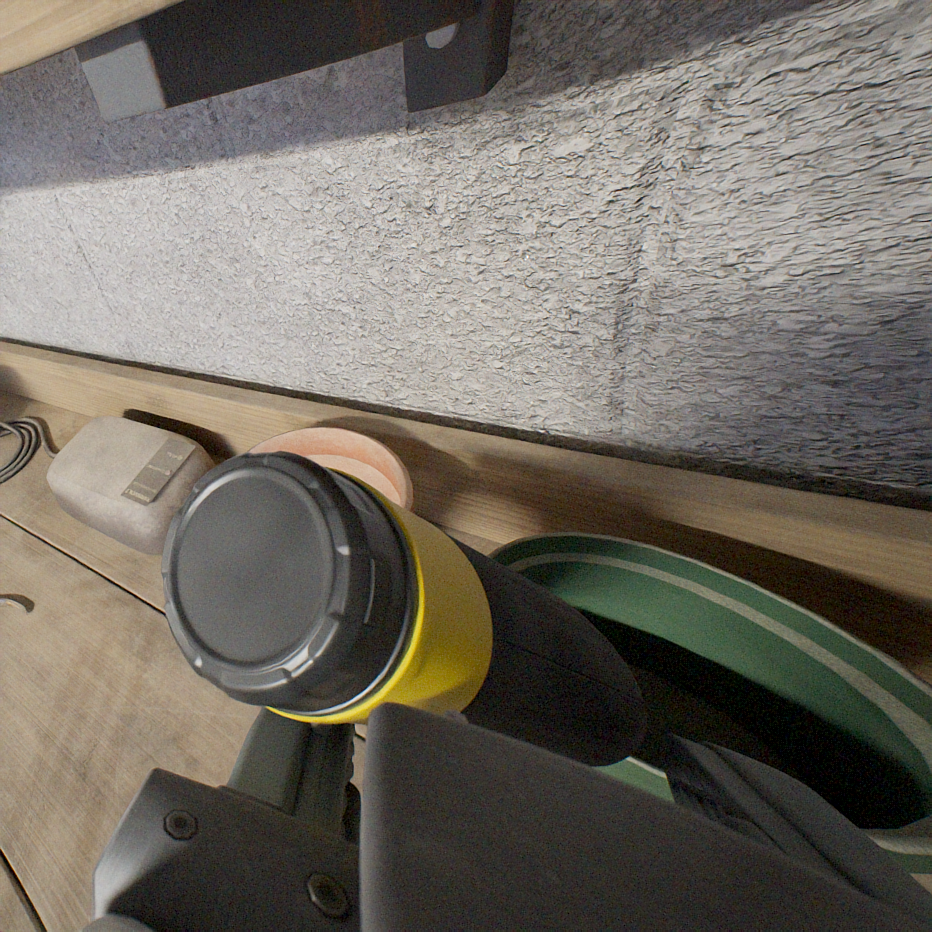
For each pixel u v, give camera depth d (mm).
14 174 566
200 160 412
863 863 114
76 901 374
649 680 352
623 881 55
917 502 328
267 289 454
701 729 337
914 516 305
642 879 55
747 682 319
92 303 634
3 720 477
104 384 658
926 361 290
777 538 320
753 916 56
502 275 337
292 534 88
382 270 380
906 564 306
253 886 75
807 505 313
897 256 272
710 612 309
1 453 768
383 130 324
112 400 673
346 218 372
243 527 95
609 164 281
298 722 120
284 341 481
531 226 312
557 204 300
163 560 105
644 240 295
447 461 402
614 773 289
